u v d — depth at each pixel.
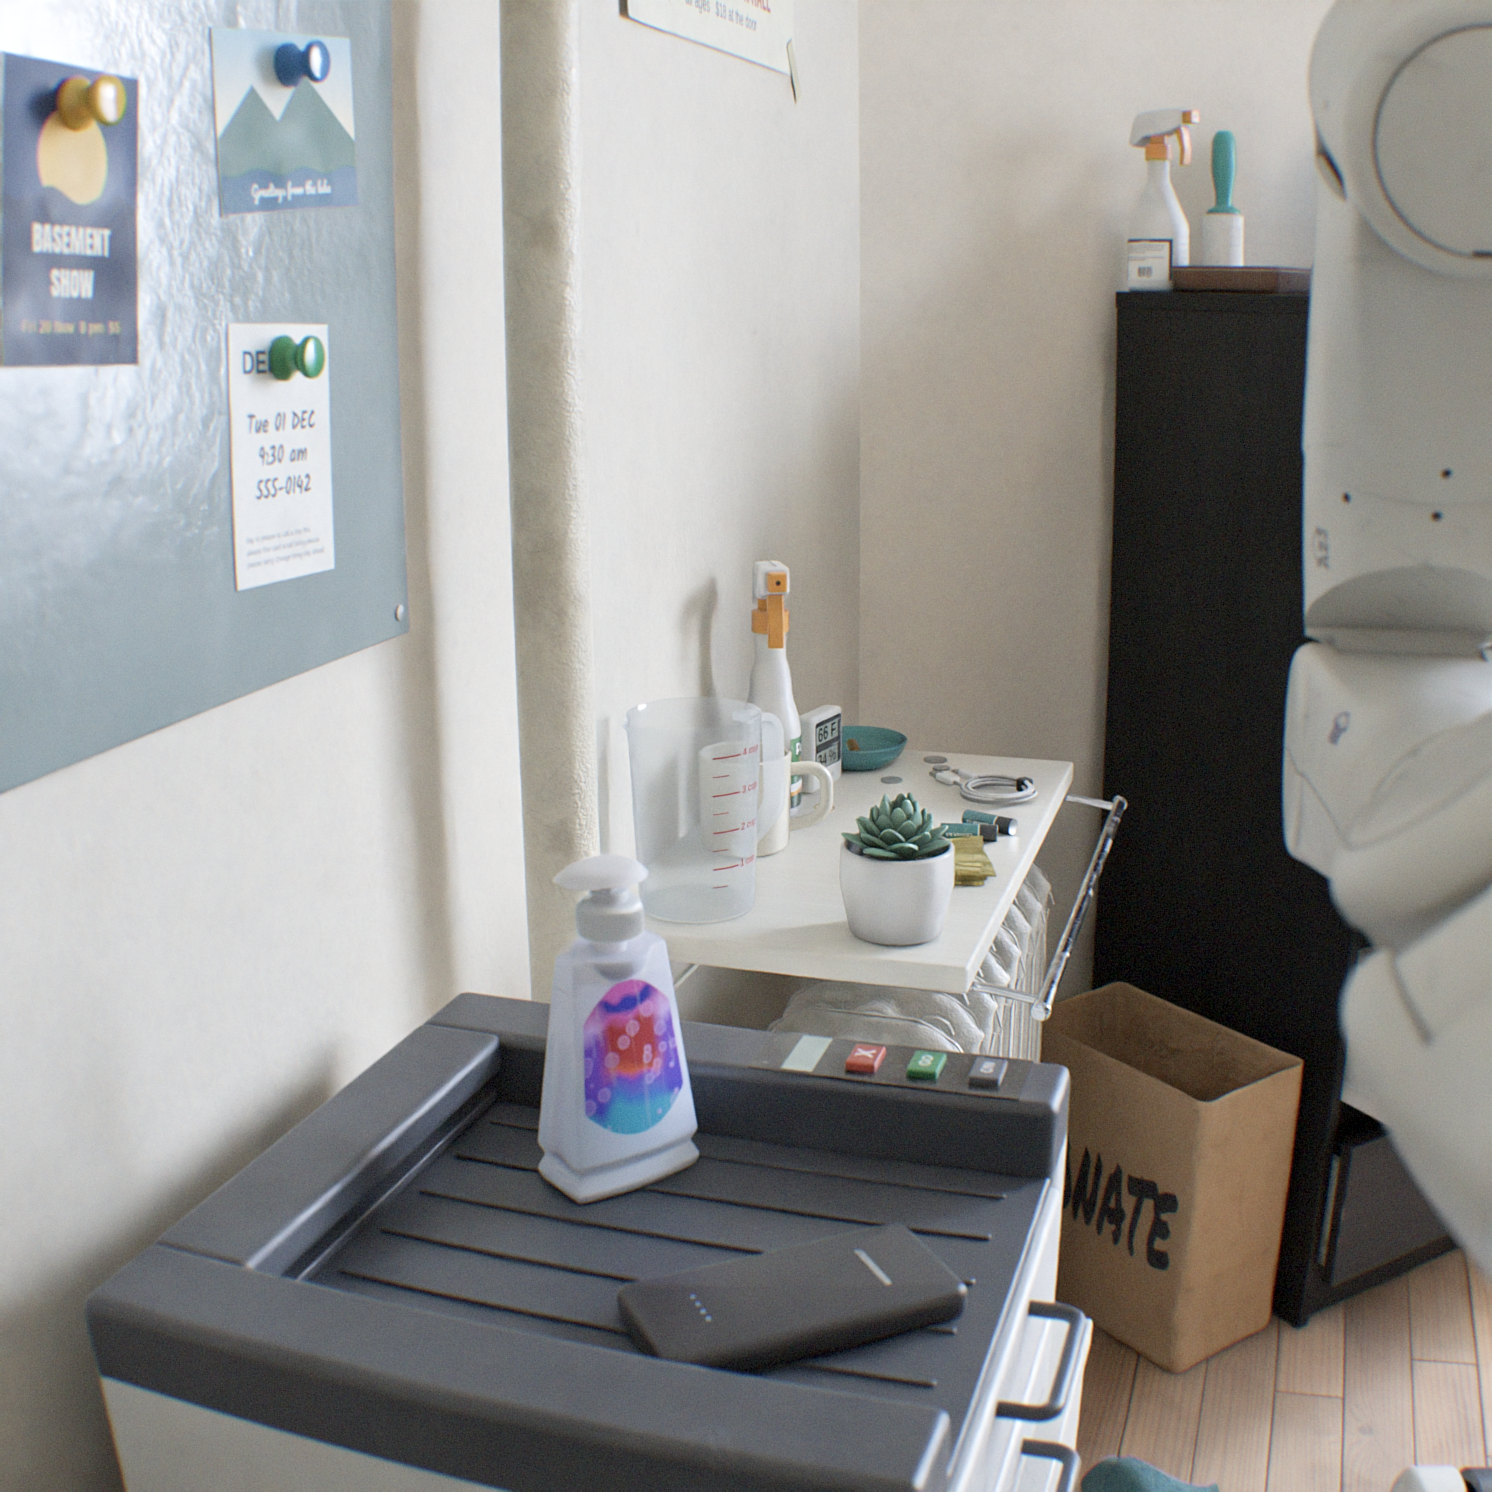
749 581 1.604
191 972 0.801
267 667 0.829
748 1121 0.864
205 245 0.747
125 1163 0.754
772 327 1.619
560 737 1.022
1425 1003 0.300
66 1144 0.711
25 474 0.647
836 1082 0.846
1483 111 0.474
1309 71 0.562
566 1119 0.799
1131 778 2.139
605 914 0.786
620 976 0.794
